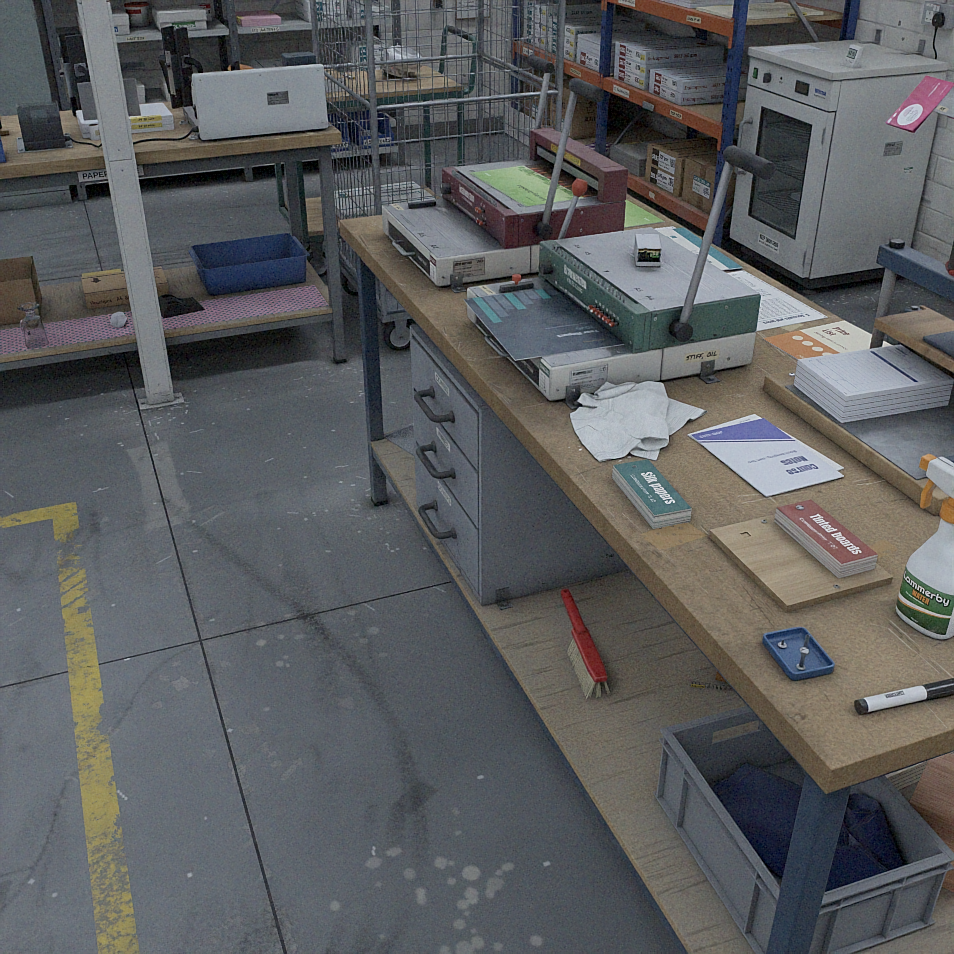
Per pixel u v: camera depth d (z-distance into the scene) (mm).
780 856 1792
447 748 2377
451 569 2574
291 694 2526
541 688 2219
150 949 1953
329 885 2071
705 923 1744
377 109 3593
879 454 1708
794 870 1359
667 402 1891
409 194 4949
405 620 2758
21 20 5288
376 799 2254
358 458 3456
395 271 2494
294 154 3625
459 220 2572
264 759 2351
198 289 4109
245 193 5910
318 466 3414
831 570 1475
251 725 2439
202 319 3859
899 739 1223
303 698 2514
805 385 1876
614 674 2254
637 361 1942
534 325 2034
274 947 1957
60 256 5072
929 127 4391
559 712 2159
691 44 5499
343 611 2790
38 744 2390
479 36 4360
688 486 1689
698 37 5823
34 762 2344
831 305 4525
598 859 2121
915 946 1704
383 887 2067
